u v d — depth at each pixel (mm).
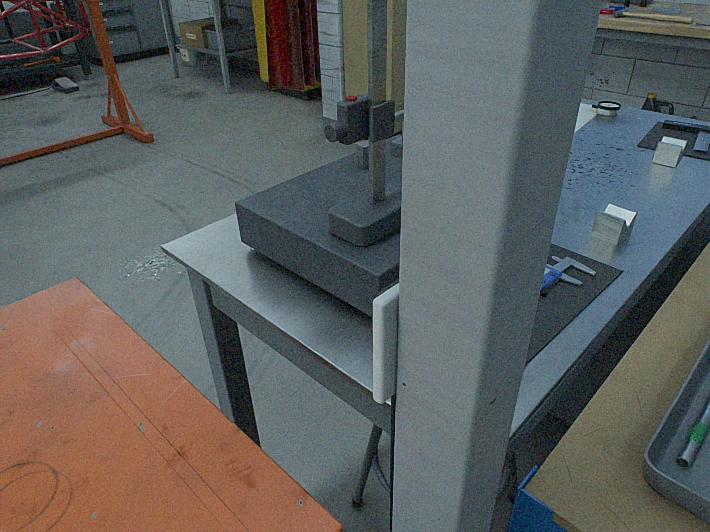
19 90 5040
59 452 468
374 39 597
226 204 2897
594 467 523
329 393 1724
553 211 266
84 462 459
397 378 336
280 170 3273
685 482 503
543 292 716
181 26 5021
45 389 532
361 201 720
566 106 229
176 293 2211
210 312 895
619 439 550
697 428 541
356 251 676
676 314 718
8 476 449
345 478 1460
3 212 2881
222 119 4148
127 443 474
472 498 359
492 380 296
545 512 489
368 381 601
